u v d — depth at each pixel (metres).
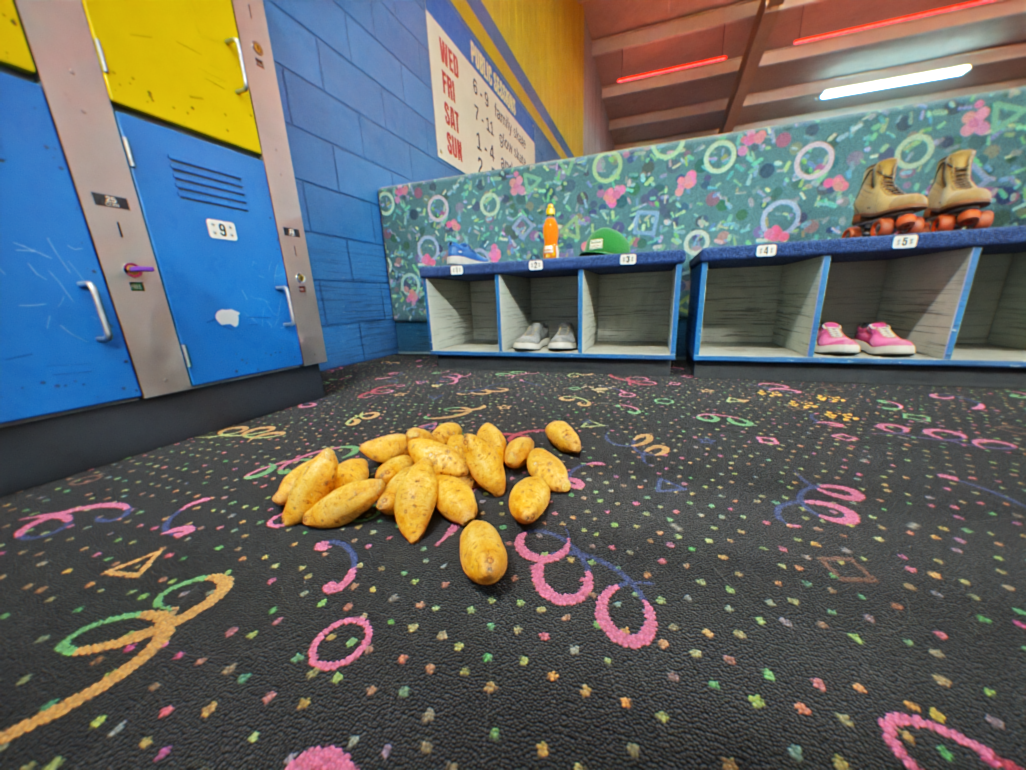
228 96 0.876
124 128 0.712
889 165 1.136
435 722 0.266
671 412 0.946
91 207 0.678
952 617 0.337
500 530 0.485
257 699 0.286
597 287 1.663
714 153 1.439
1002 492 0.536
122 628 0.354
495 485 0.550
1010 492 0.535
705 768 0.236
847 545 0.436
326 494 0.519
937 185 1.145
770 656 0.306
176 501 0.585
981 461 0.632
